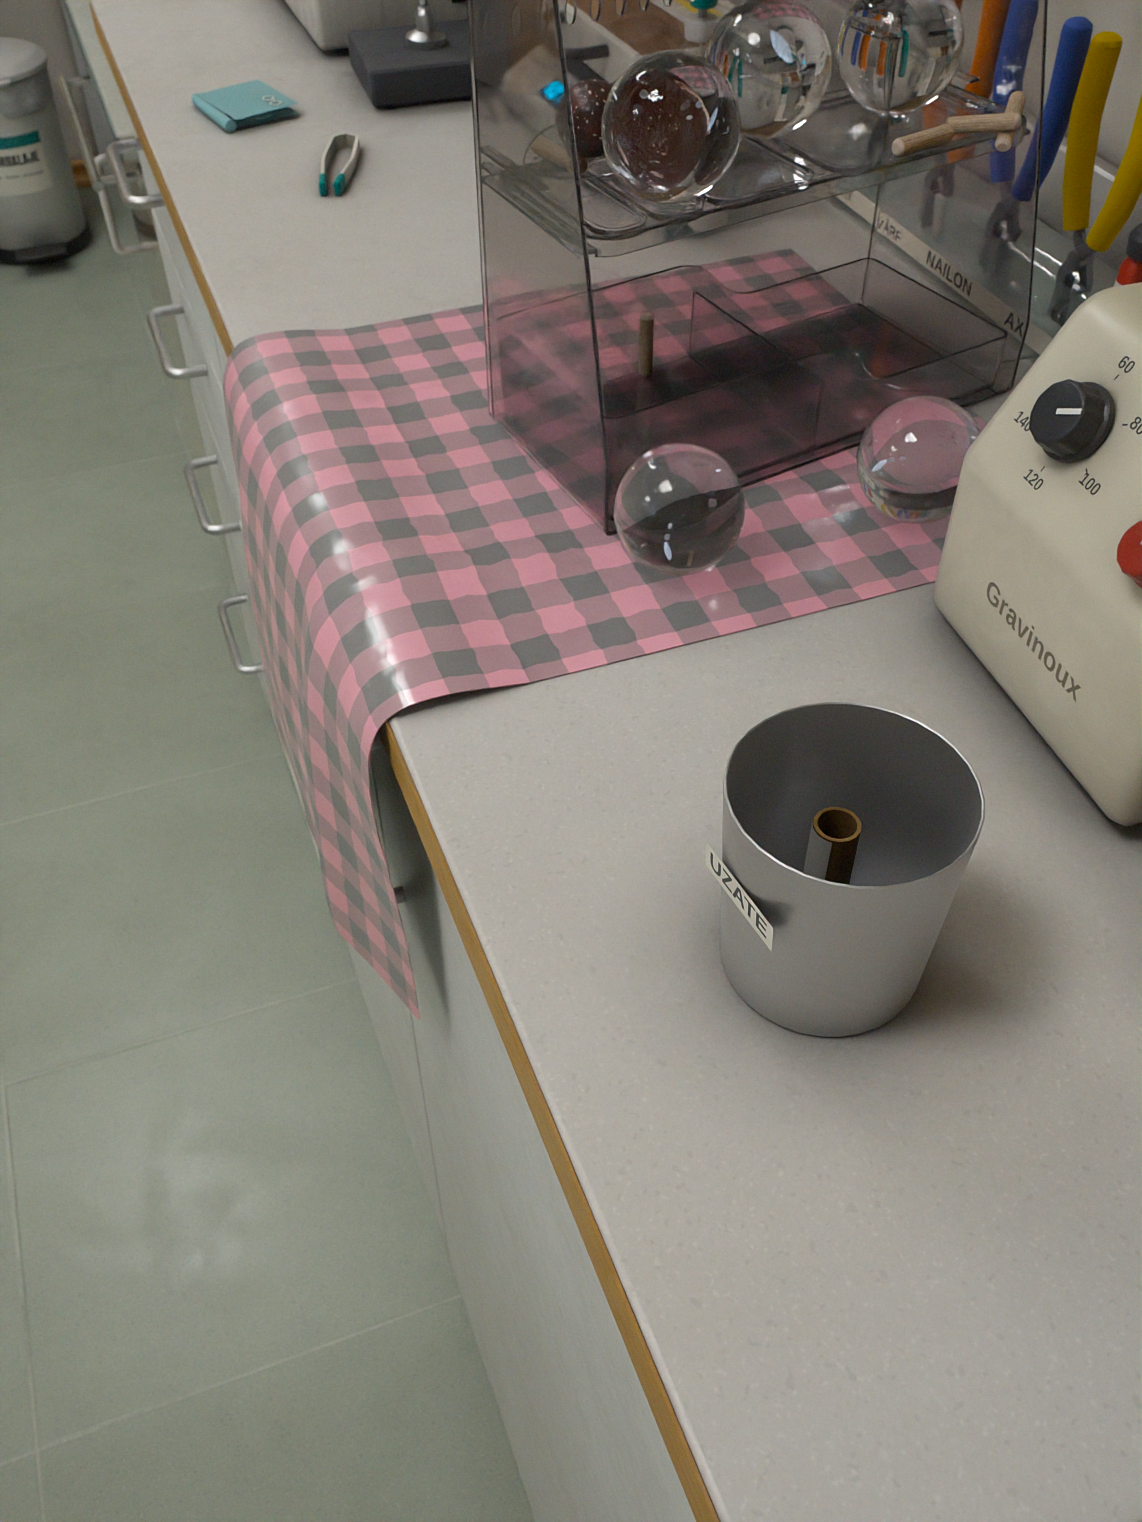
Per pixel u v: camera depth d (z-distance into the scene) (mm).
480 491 682
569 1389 666
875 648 596
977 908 494
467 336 795
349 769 622
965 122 643
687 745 554
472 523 662
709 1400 373
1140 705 476
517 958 479
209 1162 1409
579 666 588
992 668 565
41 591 2088
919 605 617
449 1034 761
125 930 1624
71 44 2973
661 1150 426
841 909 400
